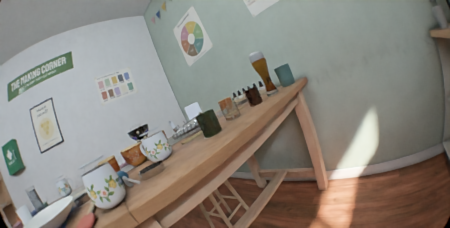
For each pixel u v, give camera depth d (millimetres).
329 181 1066
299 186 1229
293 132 1207
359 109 801
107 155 1412
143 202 241
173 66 1959
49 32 932
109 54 1649
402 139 589
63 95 1160
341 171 990
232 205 1400
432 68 305
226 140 432
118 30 1770
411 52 418
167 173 359
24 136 656
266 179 1581
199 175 334
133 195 286
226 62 1397
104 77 1568
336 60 815
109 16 1609
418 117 467
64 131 1106
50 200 710
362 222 520
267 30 1046
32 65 813
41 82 933
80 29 1358
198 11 1373
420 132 460
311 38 871
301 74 1010
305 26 863
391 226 321
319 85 951
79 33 1349
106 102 1541
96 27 1535
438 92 292
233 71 1384
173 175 330
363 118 795
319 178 1019
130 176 463
